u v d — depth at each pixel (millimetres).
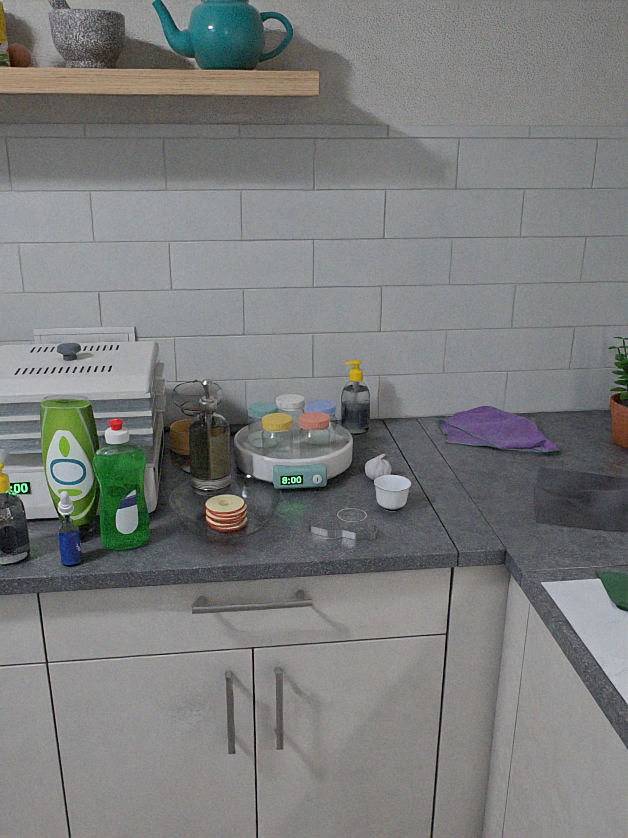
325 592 1347
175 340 1765
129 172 1632
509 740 1410
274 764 1462
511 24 1631
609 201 1776
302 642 1377
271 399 1840
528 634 1301
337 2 1577
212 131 1624
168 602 1317
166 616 1326
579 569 1275
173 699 1385
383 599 1367
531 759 1309
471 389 1893
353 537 1357
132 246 1683
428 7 1600
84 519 1329
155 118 1610
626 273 1840
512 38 1640
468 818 1564
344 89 1634
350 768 1488
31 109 1576
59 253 1670
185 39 1439
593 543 1352
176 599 1317
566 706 1166
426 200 1725
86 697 1362
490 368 1880
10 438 1363
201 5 1419
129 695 1371
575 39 1656
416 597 1373
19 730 1368
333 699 1427
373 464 1553
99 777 1424
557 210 1769
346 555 1310
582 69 1678
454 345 1849
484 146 1701
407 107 1662
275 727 1433
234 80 1400
